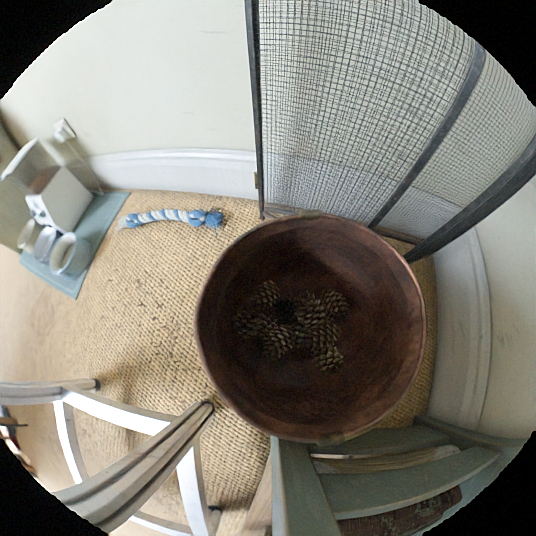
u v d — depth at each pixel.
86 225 0.563
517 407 0.097
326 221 0.235
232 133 0.381
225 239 0.524
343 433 0.143
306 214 0.227
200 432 0.266
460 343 0.319
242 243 0.226
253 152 0.420
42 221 0.470
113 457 0.289
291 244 0.308
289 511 0.081
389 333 0.255
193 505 0.174
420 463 0.154
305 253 0.343
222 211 0.560
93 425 0.322
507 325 0.207
